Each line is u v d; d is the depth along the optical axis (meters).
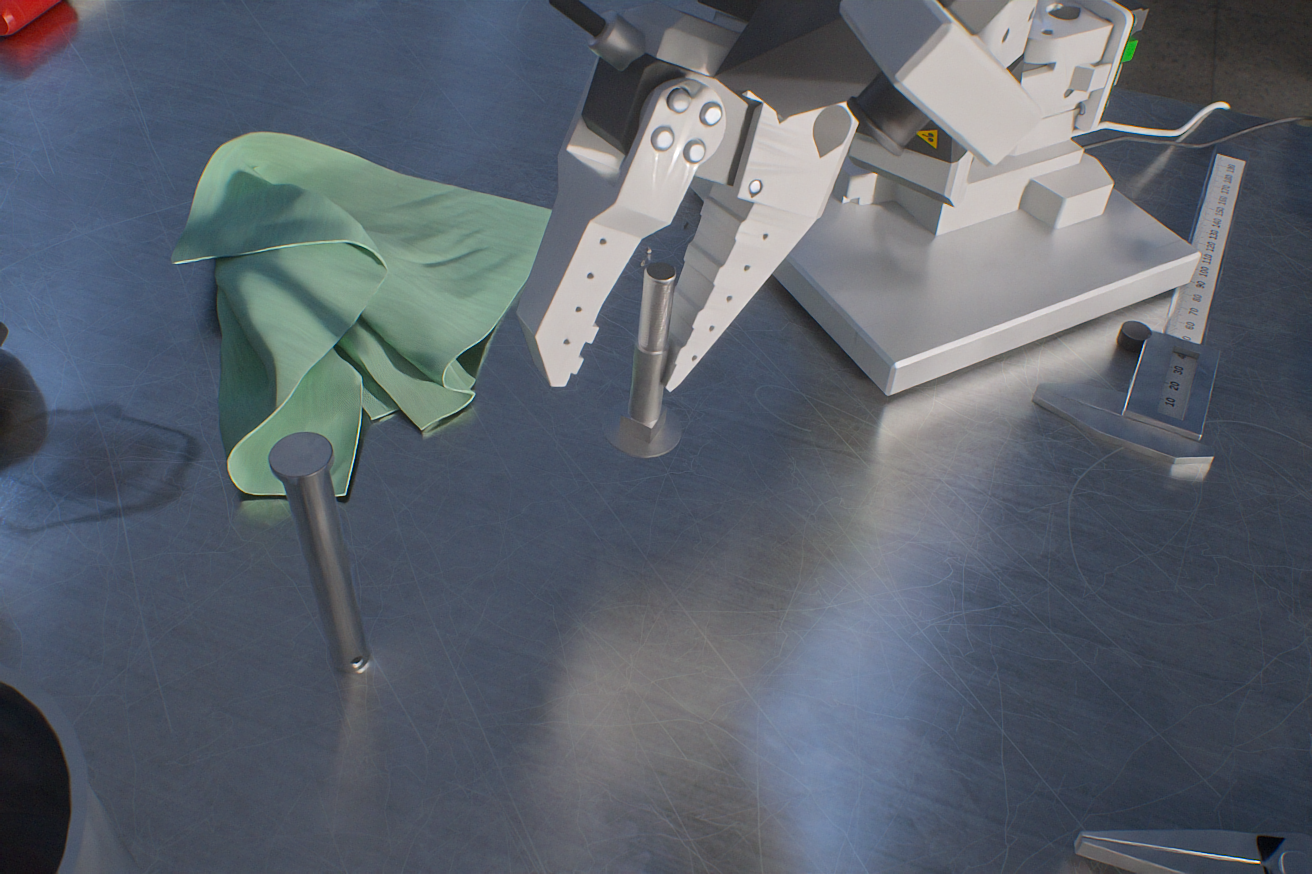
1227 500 0.415
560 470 0.412
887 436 0.430
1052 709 0.352
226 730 0.336
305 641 0.359
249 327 0.416
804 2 0.279
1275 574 0.392
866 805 0.328
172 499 0.396
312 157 0.528
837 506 0.405
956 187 0.446
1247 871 0.308
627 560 0.385
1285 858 0.310
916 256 0.474
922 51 0.232
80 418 0.420
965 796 0.331
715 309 0.339
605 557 0.386
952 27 0.230
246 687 0.347
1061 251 0.481
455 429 0.424
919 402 0.444
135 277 0.477
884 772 0.335
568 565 0.383
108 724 0.336
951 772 0.336
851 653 0.363
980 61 0.235
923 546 0.394
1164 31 2.419
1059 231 0.490
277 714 0.341
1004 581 0.385
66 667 0.349
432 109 0.576
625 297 0.480
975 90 0.240
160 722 0.337
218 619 0.363
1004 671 0.361
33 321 0.456
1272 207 0.545
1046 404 0.442
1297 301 0.496
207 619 0.363
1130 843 0.312
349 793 0.325
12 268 0.478
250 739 0.335
